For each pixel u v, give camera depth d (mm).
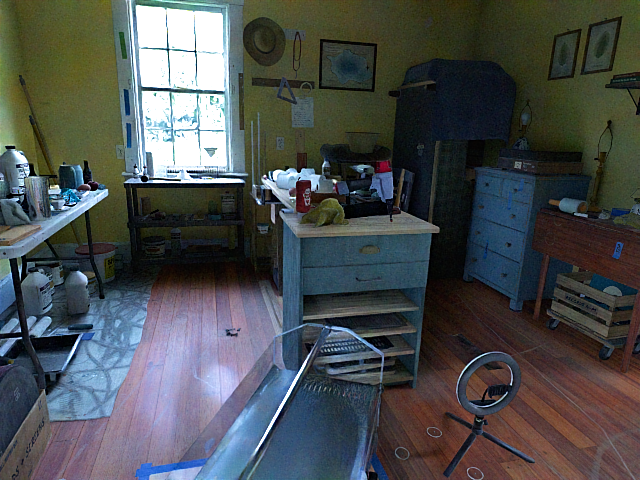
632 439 1729
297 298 1782
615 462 1603
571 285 2491
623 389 2071
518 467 1564
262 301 2975
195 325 2588
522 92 3465
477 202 3292
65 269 3480
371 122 3969
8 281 2760
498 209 3056
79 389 1931
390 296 1988
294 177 2875
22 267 2745
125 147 3476
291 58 3644
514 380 1577
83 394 1898
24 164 2668
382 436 1700
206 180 3533
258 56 3487
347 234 1694
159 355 2241
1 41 2842
